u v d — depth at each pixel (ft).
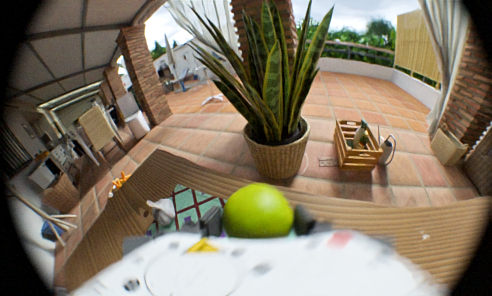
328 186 2.524
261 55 1.671
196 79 21.527
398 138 2.888
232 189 0.938
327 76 9.808
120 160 4.894
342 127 3.348
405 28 3.833
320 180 2.701
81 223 1.791
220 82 2.324
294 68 2.042
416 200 1.313
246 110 2.645
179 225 0.718
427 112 3.416
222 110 6.782
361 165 2.427
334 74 10.372
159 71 24.309
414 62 4.297
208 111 7.083
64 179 2.171
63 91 4.739
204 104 8.256
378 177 2.230
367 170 2.454
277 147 2.265
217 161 3.815
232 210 0.331
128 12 2.890
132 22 3.747
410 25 3.150
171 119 7.481
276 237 0.285
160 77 24.791
